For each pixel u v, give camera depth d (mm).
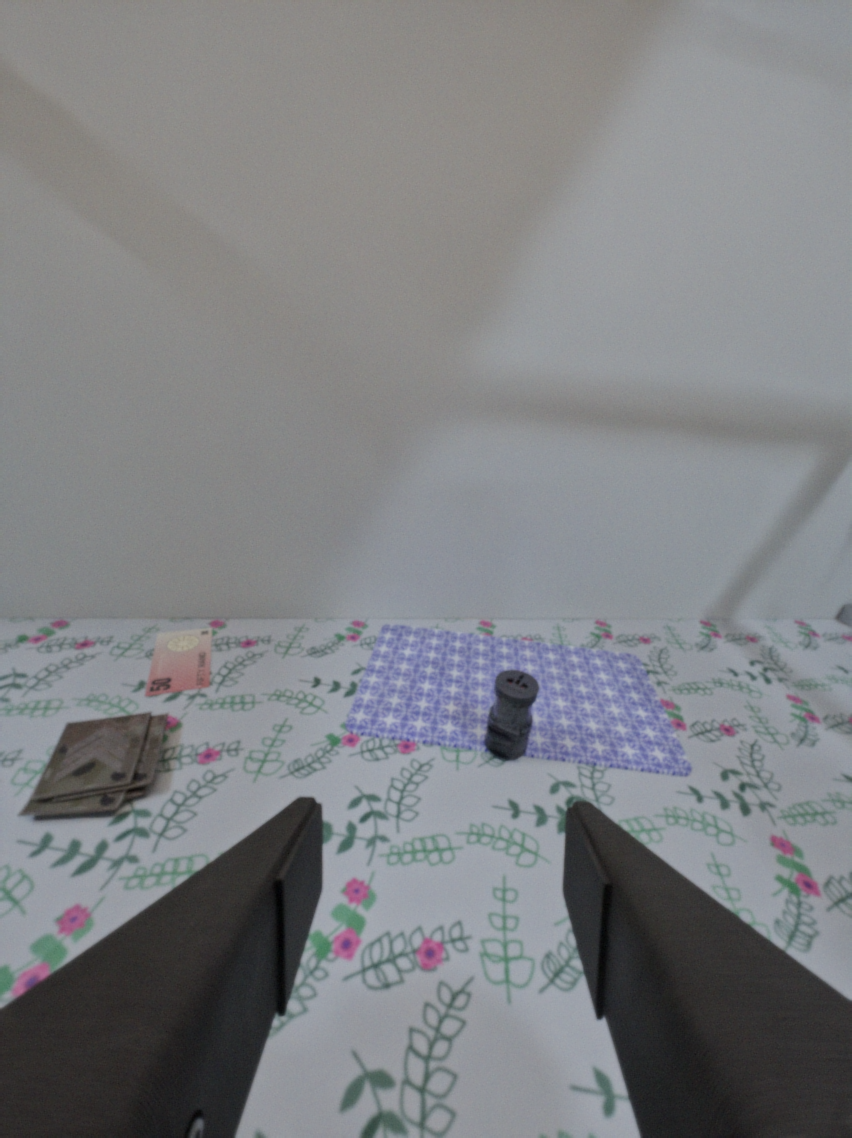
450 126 546
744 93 578
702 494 803
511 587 818
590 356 679
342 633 751
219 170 528
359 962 361
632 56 546
